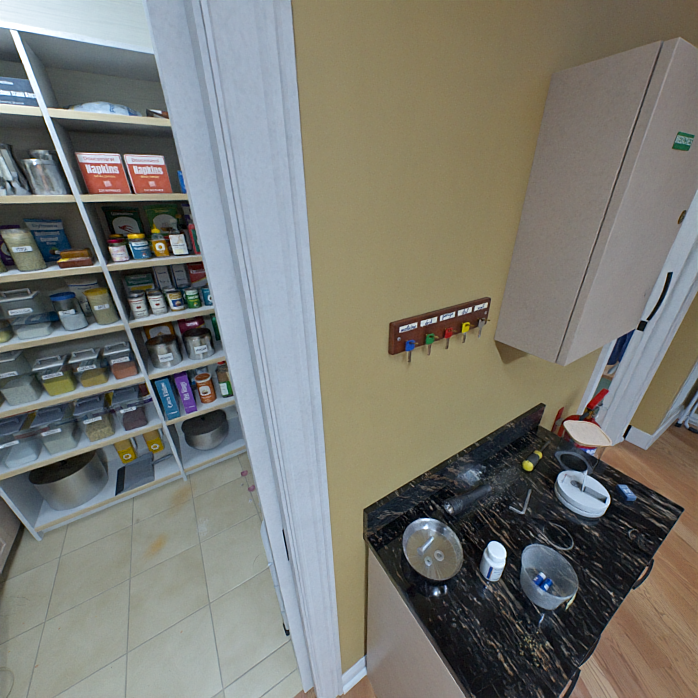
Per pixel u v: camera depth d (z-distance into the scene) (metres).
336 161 0.422
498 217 0.645
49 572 1.589
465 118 0.507
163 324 1.909
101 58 1.283
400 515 0.881
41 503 1.833
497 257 0.696
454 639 0.636
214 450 2.205
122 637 1.348
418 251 0.563
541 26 0.518
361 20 0.374
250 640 1.332
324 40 0.361
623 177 0.523
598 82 0.519
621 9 0.605
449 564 0.754
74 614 1.426
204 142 0.379
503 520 0.865
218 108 0.330
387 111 0.433
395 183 0.484
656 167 0.552
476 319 0.717
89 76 1.430
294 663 1.264
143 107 1.563
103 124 1.343
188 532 1.767
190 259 1.601
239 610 1.430
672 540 1.684
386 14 0.386
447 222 0.574
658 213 0.638
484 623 0.659
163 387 1.784
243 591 1.498
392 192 0.487
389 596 0.791
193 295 1.724
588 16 0.566
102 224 1.650
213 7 0.292
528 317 0.726
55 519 1.747
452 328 0.664
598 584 0.721
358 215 0.471
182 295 1.807
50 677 1.239
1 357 1.412
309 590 0.784
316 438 0.579
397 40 0.404
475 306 0.694
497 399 0.976
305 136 0.389
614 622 1.368
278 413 0.516
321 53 0.364
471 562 0.768
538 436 1.161
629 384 2.118
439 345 0.706
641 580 0.816
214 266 0.439
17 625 1.392
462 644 0.629
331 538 0.735
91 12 1.363
